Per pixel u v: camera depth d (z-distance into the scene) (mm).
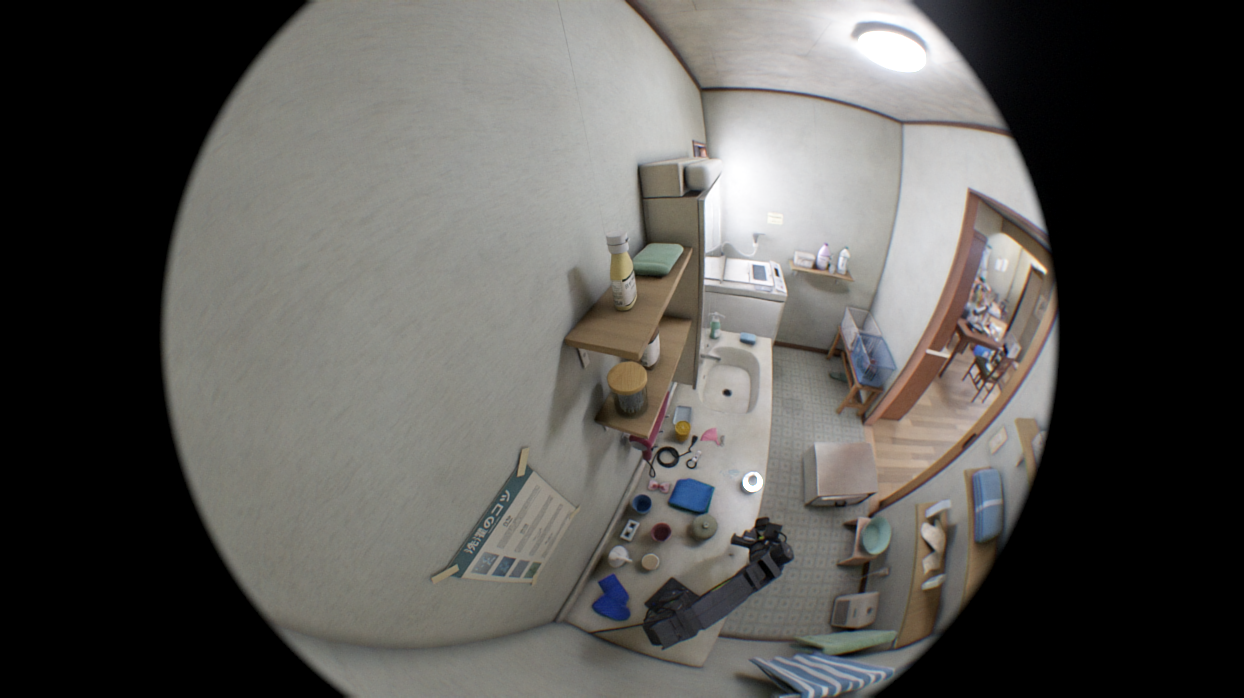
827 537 908
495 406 273
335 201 91
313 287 92
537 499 359
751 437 978
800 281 1871
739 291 1645
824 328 1982
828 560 779
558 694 117
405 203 144
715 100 1285
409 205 148
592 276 425
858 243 1378
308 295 89
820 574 730
